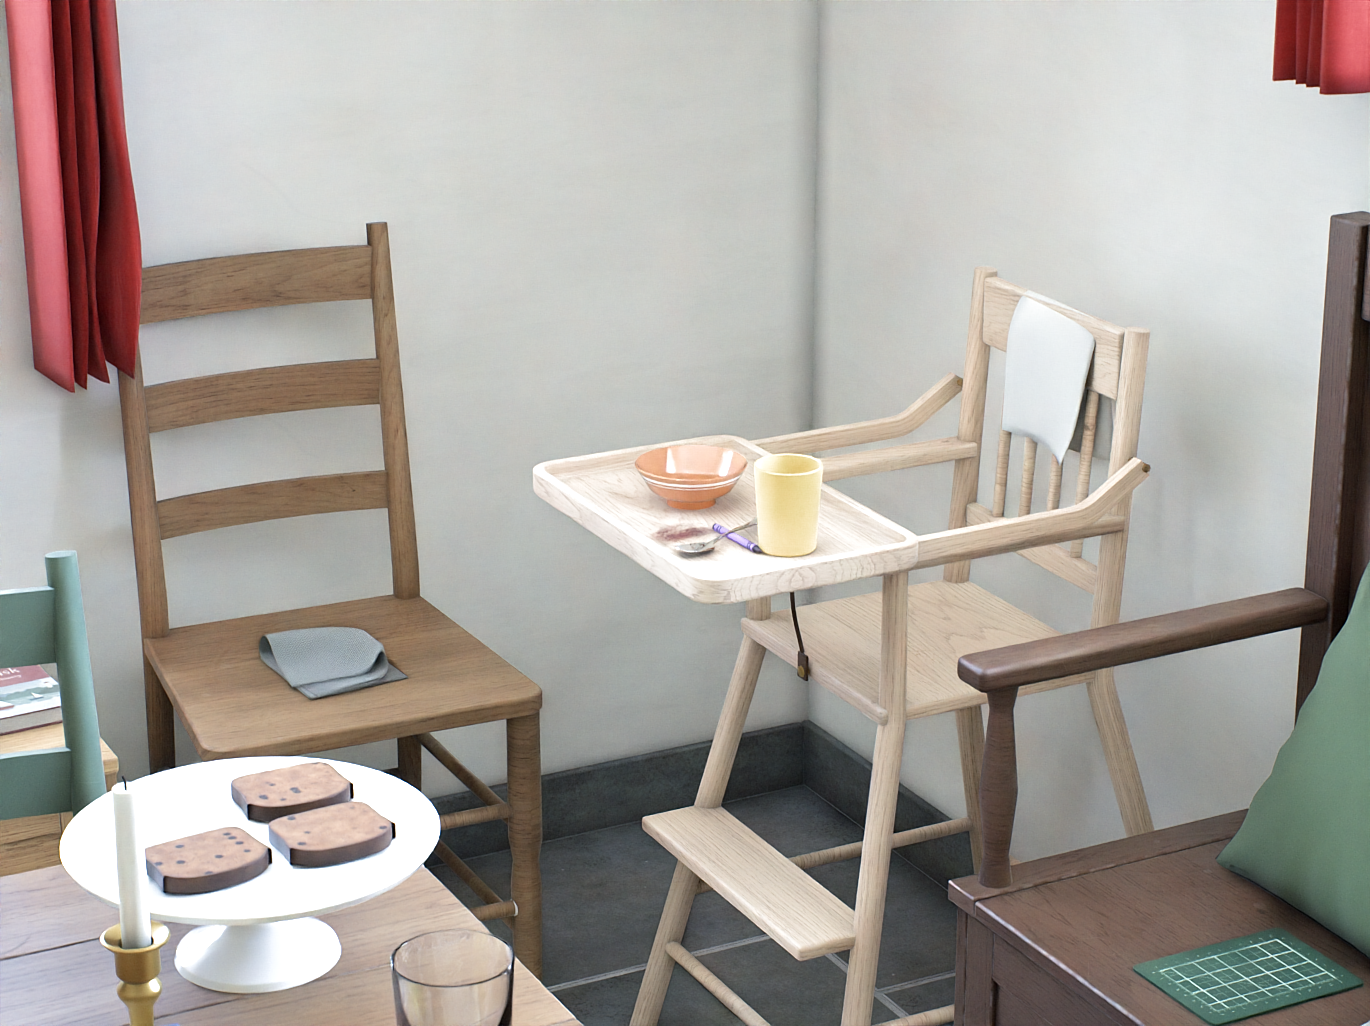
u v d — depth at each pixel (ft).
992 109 11.992
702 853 11.166
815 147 13.320
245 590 12.644
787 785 14.225
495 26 12.425
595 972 12.480
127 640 12.457
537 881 11.770
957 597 11.497
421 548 12.980
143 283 11.832
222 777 7.519
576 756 13.671
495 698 11.436
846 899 13.123
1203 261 10.891
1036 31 11.628
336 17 12.087
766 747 14.102
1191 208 10.907
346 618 12.252
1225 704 11.188
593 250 12.948
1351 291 9.861
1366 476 10.055
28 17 11.240
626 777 13.779
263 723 11.207
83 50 11.271
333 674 11.610
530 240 12.791
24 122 11.476
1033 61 11.679
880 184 12.869
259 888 6.921
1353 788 9.458
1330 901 9.479
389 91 12.288
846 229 13.191
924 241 12.616
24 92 11.415
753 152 13.179
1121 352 10.562
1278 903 9.802
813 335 13.606
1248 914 9.726
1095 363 10.698
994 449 12.370
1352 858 9.389
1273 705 10.922
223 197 12.086
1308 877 9.584
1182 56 10.817
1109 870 10.038
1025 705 12.458
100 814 7.310
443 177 12.515
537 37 12.529
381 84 12.263
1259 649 10.946
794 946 10.473
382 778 7.500
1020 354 11.038
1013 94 11.840
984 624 11.222
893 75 12.635
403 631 12.111
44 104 11.281
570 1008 12.183
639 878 13.327
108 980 7.164
